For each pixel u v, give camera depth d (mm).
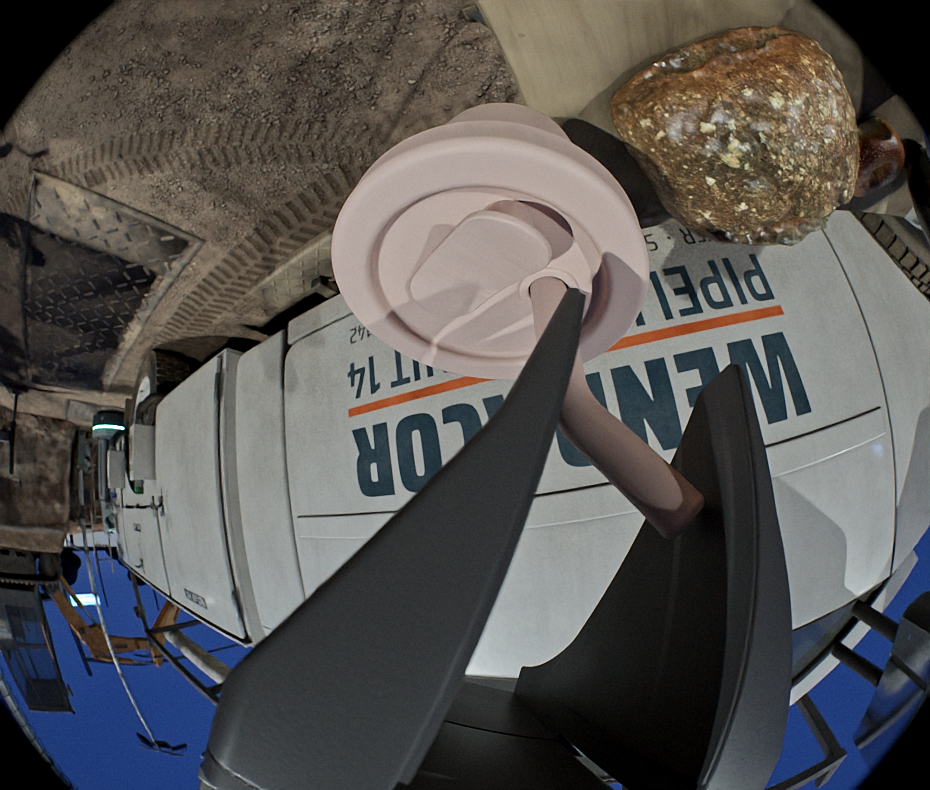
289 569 718
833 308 325
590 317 88
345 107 628
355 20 359
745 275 408
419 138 53
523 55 96
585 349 96
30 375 1010
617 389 487
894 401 247
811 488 331
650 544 60
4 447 1066
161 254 894
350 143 761
